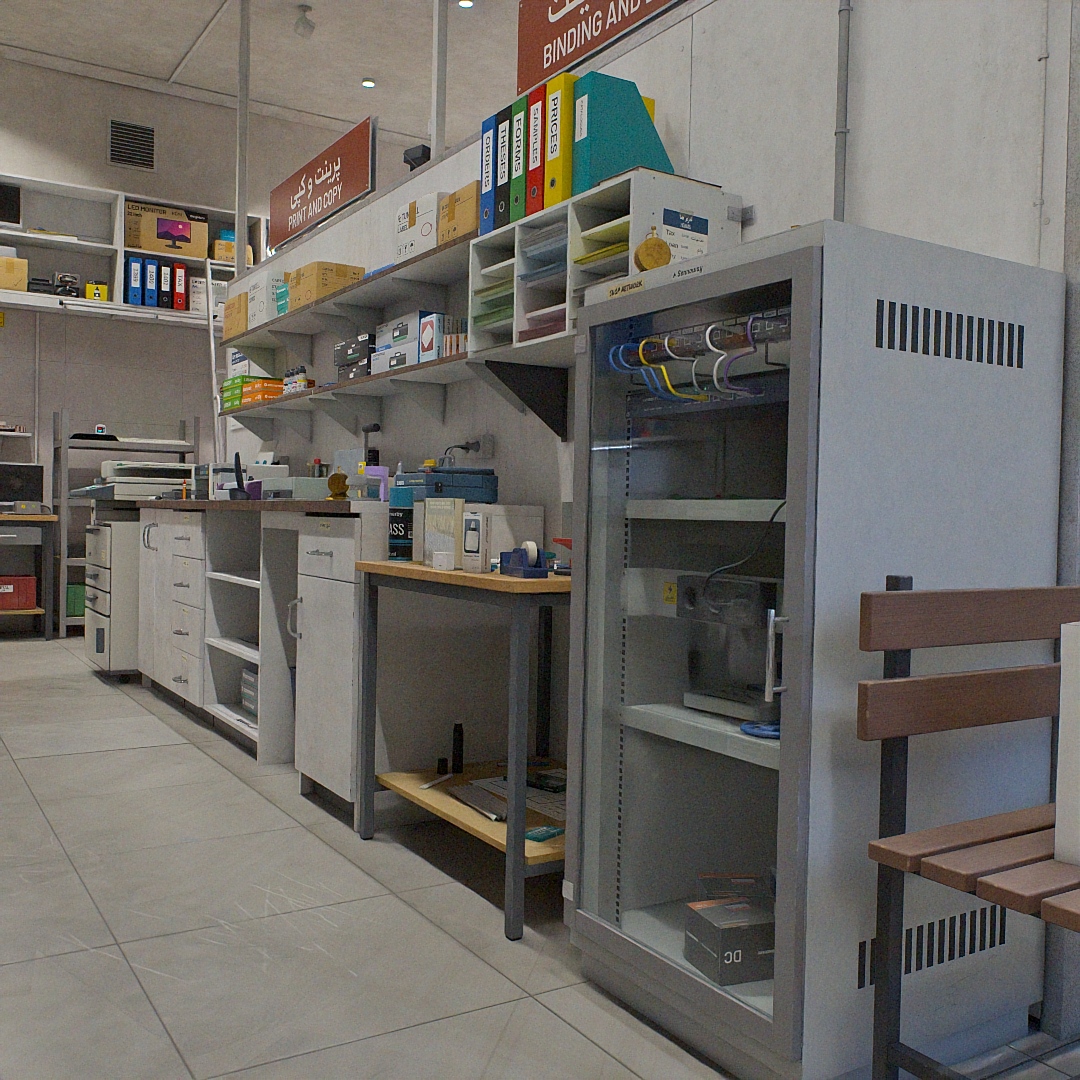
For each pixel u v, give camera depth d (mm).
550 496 3207
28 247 7269
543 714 3140
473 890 2497
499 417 3469
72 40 7031
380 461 4269
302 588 3250
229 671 4302
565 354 2855
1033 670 1626
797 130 2365
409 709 3005
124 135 7564
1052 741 1845
